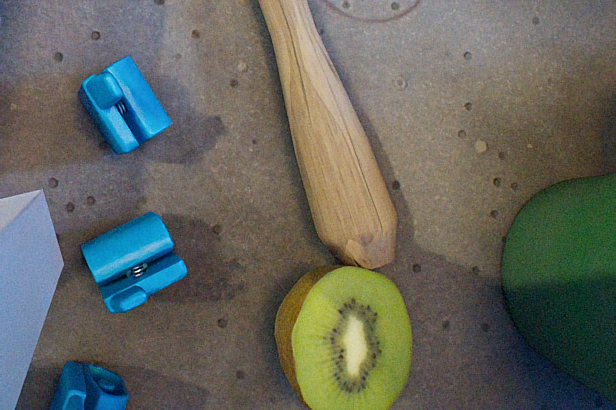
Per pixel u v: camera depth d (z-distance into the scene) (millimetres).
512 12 314
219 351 274
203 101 285
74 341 265
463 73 306
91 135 276
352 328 247
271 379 276
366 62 299
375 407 246
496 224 300
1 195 268
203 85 286
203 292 276
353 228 257
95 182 274
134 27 285
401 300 255
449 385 287
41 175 271
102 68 280
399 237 292
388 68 301
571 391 296
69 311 266
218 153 284
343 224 259
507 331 294
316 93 266
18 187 269
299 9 274
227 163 284
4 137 271
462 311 292
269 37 294
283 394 276
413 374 285
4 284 66
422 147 299
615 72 319
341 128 263
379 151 295
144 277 237
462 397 287
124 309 209
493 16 312
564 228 263
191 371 271
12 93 273
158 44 285
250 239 281
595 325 237
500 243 299
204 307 275
